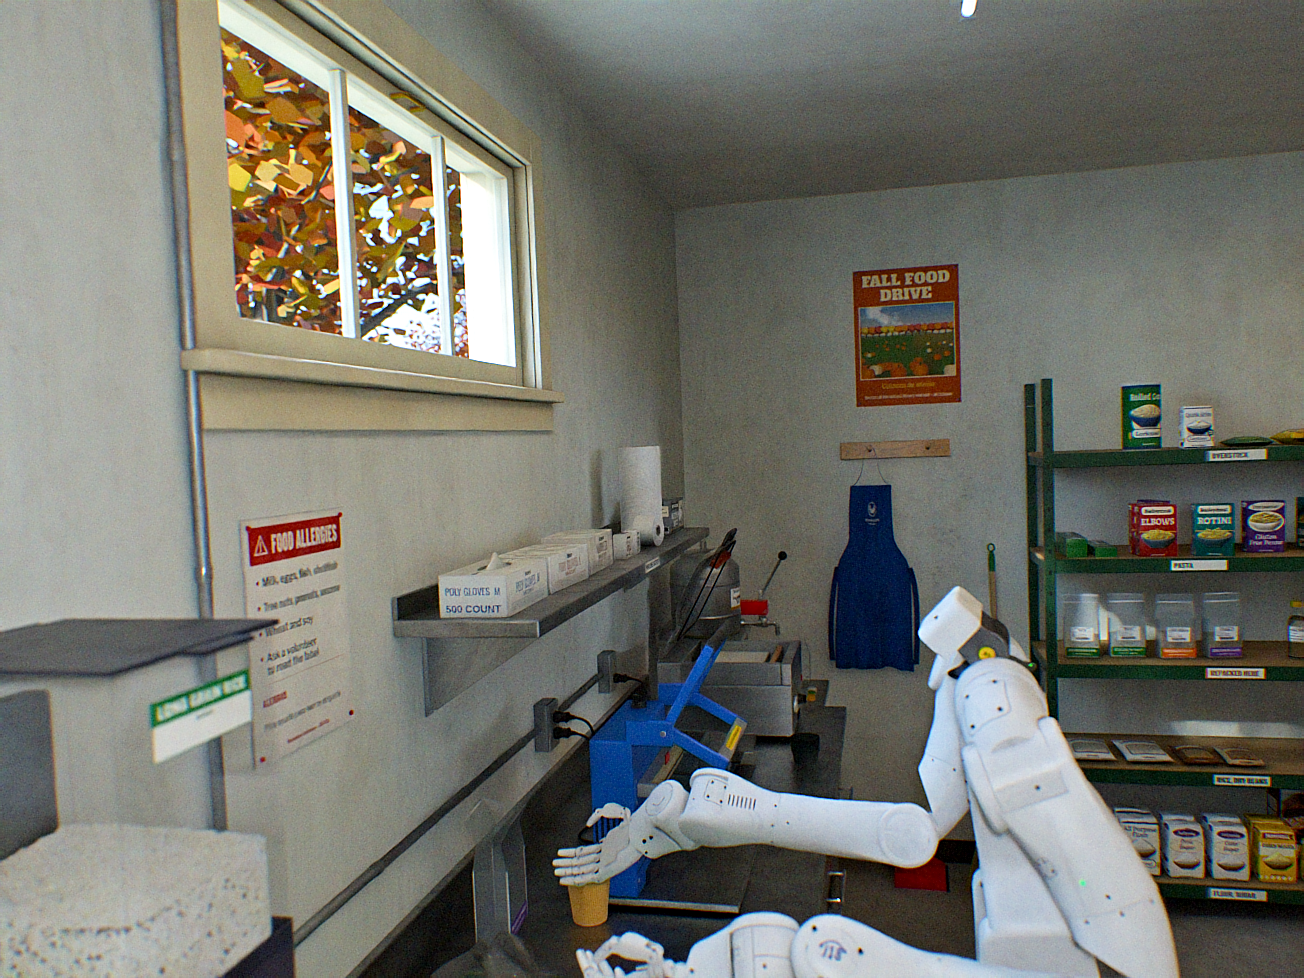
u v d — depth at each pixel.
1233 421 3.870
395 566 1.772
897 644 4.152
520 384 2.491
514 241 2.477
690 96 2.895
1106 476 3.985
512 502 2.338
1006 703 1.081
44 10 1.052
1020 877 1.244
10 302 1.001
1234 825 3.618
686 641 3.386
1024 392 4.022
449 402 1.974
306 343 1.566
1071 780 1.012
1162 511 3.572
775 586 4.310
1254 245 3.816
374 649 1.691
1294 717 3.886
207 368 1.228
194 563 1.257
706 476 4.348
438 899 1.848
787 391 4.247
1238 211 3.821
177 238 1.225
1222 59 2.771
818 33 2.478
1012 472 4.064
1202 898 3.574
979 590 4.121
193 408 1.236
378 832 1.688
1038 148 3.586
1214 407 3.882
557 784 2.524
